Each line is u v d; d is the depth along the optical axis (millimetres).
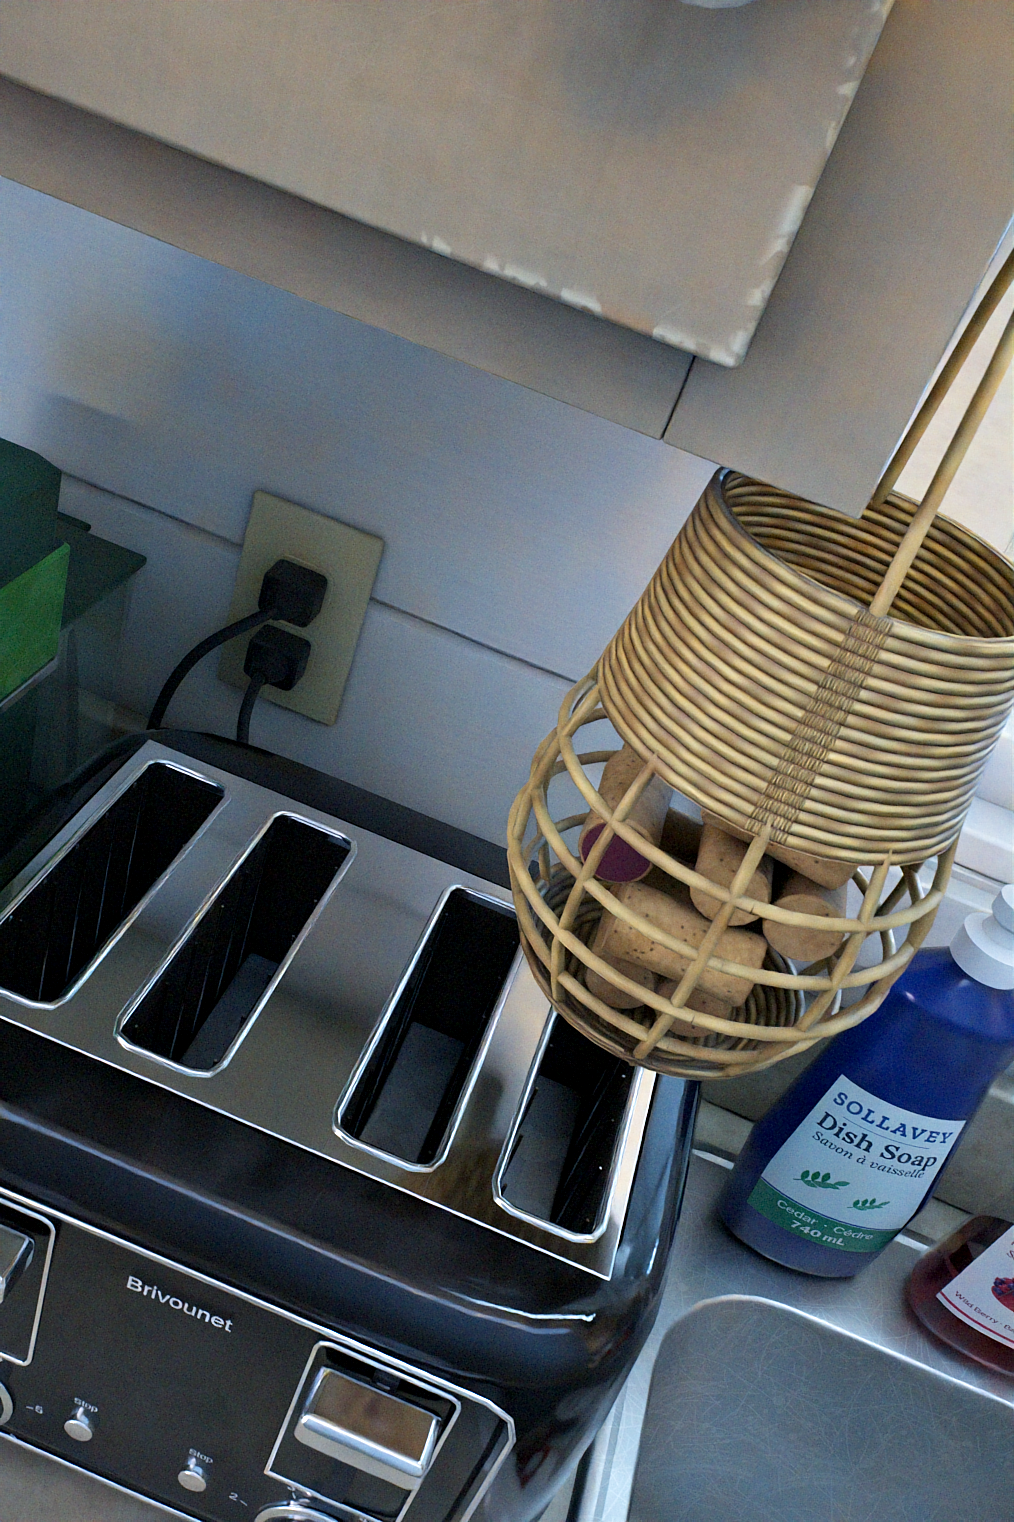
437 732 713
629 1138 480
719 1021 365
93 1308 439
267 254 298
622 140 250
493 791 723
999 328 526
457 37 249
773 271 256
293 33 255
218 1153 425
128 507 692
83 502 695
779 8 233
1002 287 331
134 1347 444
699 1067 400
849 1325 677
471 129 256
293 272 299
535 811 383
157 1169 415
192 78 264
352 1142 441
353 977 502
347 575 671
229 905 544
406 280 293
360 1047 476
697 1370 698
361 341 613
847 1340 673
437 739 715
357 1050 474
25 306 647
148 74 266
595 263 263
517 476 627
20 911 487
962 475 558
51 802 530
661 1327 643
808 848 337
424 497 645
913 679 315
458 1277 416
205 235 299
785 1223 671
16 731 560
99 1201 415
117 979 467
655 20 239
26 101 294
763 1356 692
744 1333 685
